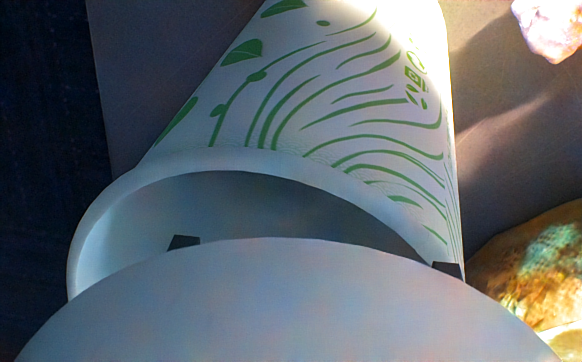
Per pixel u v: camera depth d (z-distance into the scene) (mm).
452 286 93
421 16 203
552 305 230
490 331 86
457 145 250
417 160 152
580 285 229
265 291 83
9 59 1423
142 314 82
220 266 89
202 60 253
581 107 234
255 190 223
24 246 1697
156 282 88
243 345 74
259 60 166
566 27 209
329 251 93
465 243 272
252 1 237
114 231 167
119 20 251
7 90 1465
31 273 1742
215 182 211
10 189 1609
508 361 82
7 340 1899
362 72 163
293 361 71
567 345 228
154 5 245
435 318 83
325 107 148
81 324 85
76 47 1378
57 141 1509
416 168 149
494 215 263
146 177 136
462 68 235
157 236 187
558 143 242
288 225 222
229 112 148
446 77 200
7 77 1447
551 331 227
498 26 225
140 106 268
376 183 136
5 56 1421
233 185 217
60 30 1365
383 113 155
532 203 257
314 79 156
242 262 89
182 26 247
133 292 87
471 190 259
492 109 241
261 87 154
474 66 234
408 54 181
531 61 229
